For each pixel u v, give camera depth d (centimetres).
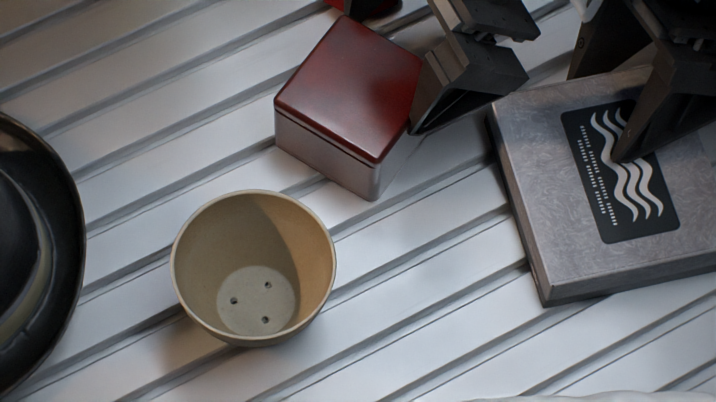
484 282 110.1
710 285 110.0
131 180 111.9
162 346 107.0
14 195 104.4
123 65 115.5
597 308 109.1
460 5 99.2
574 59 113.5
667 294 109.7
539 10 118.6
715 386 107.1
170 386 107.2
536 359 107.5
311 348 107.3
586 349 107.9
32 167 111.4
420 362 107.1
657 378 107.2
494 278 110.6
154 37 116.6
